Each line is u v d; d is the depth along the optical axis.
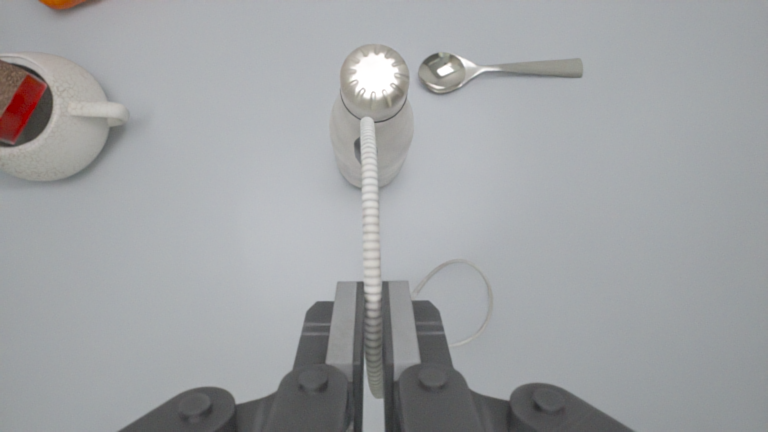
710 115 0.581
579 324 0.554
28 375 0.527
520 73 0.577
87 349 0.532
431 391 0.086
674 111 0.580
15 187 0.544
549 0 0.586
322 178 0.558
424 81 0.563
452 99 0.571
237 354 0.537
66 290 0.536
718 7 0.593
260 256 0.547
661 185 0.572
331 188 0.557
